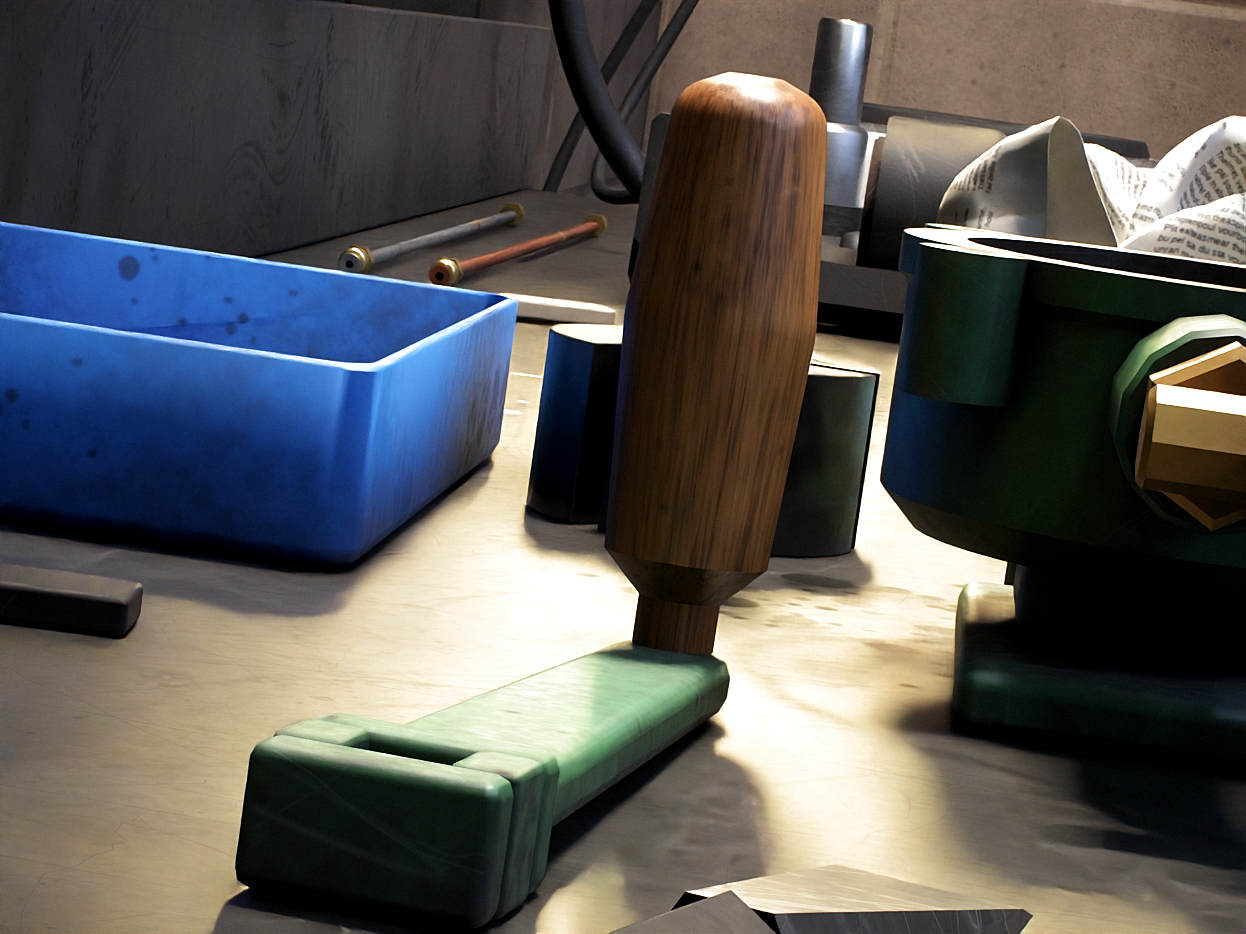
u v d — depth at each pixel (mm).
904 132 1299
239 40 1191
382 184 1532
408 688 522
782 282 516
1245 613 570
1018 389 553
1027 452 552
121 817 420
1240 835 500
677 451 517
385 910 388
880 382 1129
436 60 1634
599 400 715
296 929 381
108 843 407
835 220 1668
